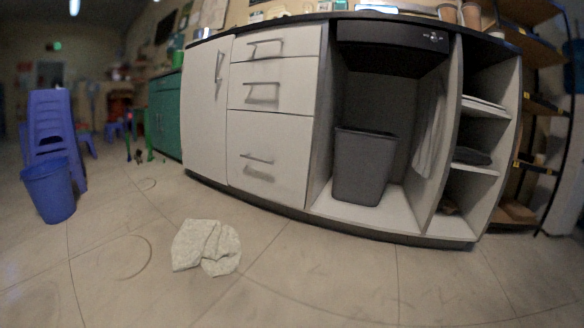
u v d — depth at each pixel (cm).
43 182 19.8
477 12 29.6
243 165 77.1
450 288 31.4
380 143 64.6
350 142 69.6
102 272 23.0
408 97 89.4
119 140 170.1
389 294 36.6
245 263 49.1
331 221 71.4
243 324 27.4
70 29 148.5
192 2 152.0
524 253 26.3
